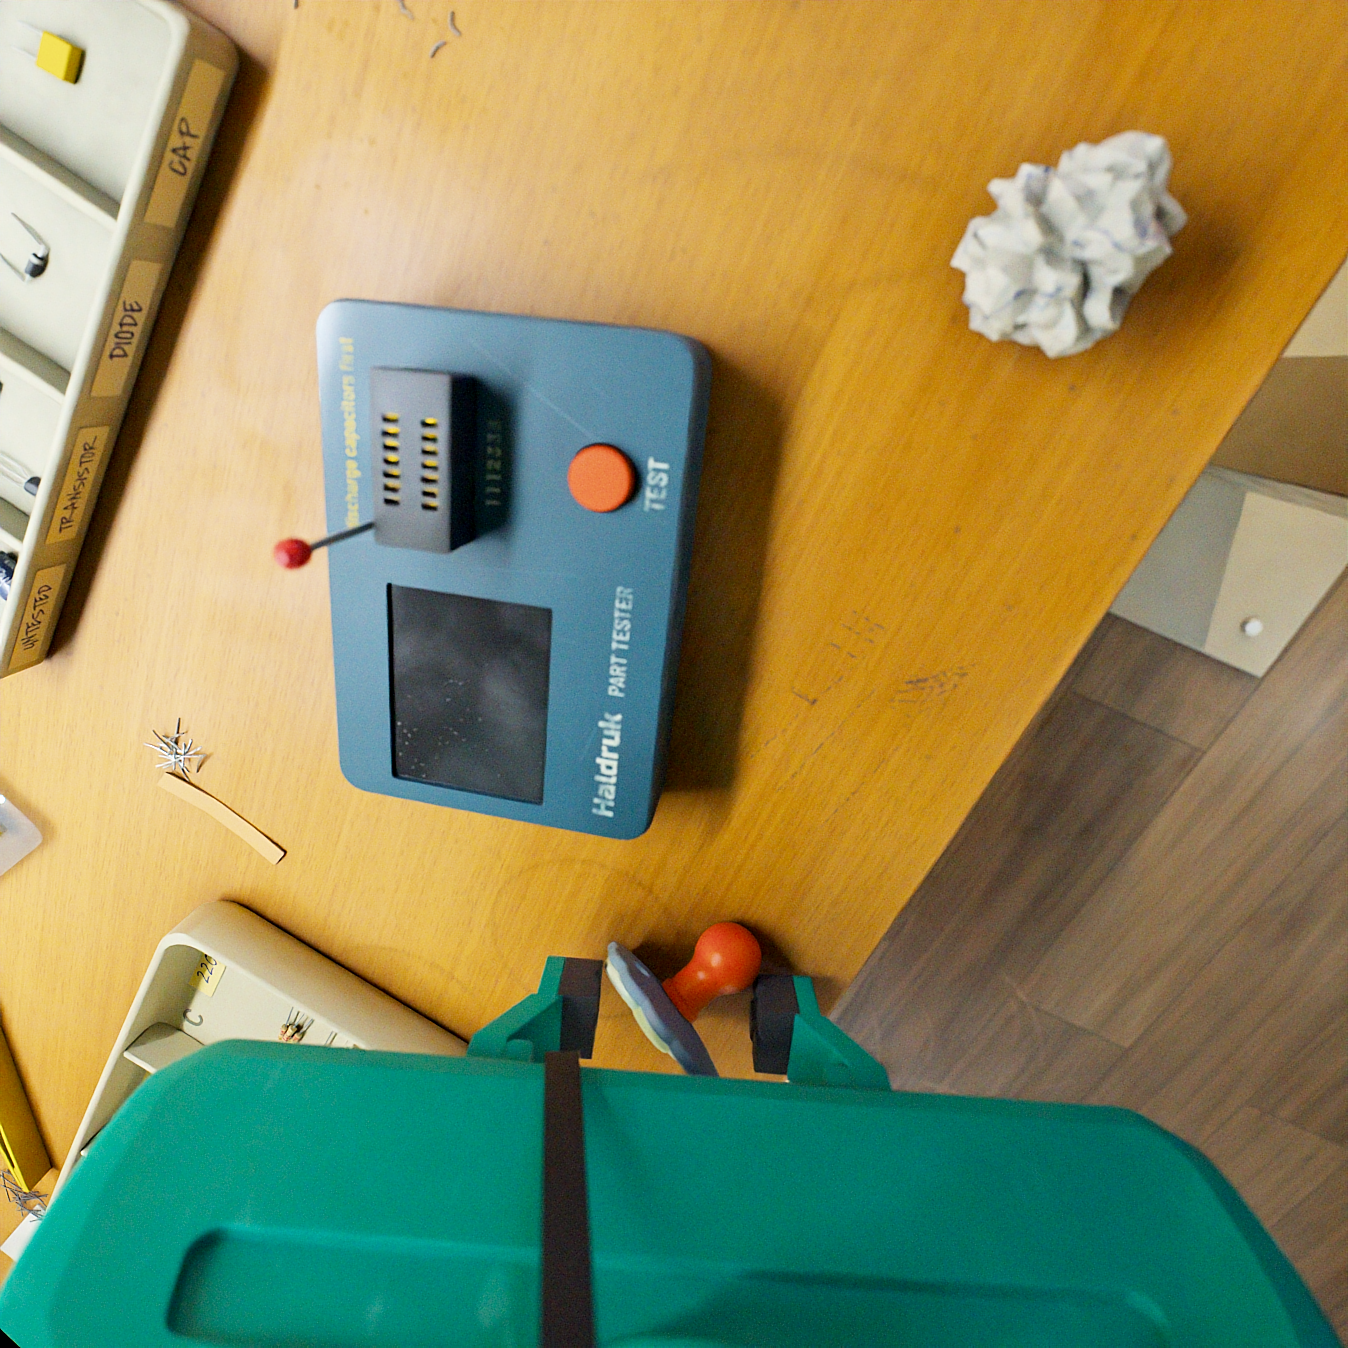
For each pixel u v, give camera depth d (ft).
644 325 0.511
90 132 0.513
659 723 0.528
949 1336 0.355
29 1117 0.910
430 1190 0.395
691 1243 0.380
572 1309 0.306
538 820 0.568
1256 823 3.136
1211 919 3.308
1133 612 2.897
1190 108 0.428
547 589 0.506
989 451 0.504
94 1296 0.326
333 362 0.479
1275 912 3.251
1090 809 3.229
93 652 0.672
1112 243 0.366
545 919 0.690
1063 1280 0.378
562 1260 0.330
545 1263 0.328
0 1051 0.868
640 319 0.511
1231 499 2.717
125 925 0.779
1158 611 2.882
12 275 0.555
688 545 0.521
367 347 0.472
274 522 0.602
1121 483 0.497
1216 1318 0.359
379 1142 0.419
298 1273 0.356
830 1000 0.670
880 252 0.476
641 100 0.469
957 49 0.436
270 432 0.578
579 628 0.512
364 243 0.522
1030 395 0.489
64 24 0.493
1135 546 0.509
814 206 0.473
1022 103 0.439
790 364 0.505
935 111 0.447
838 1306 0.365
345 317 0.468
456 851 0.680
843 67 0.447
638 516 0.481
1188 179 0.439
